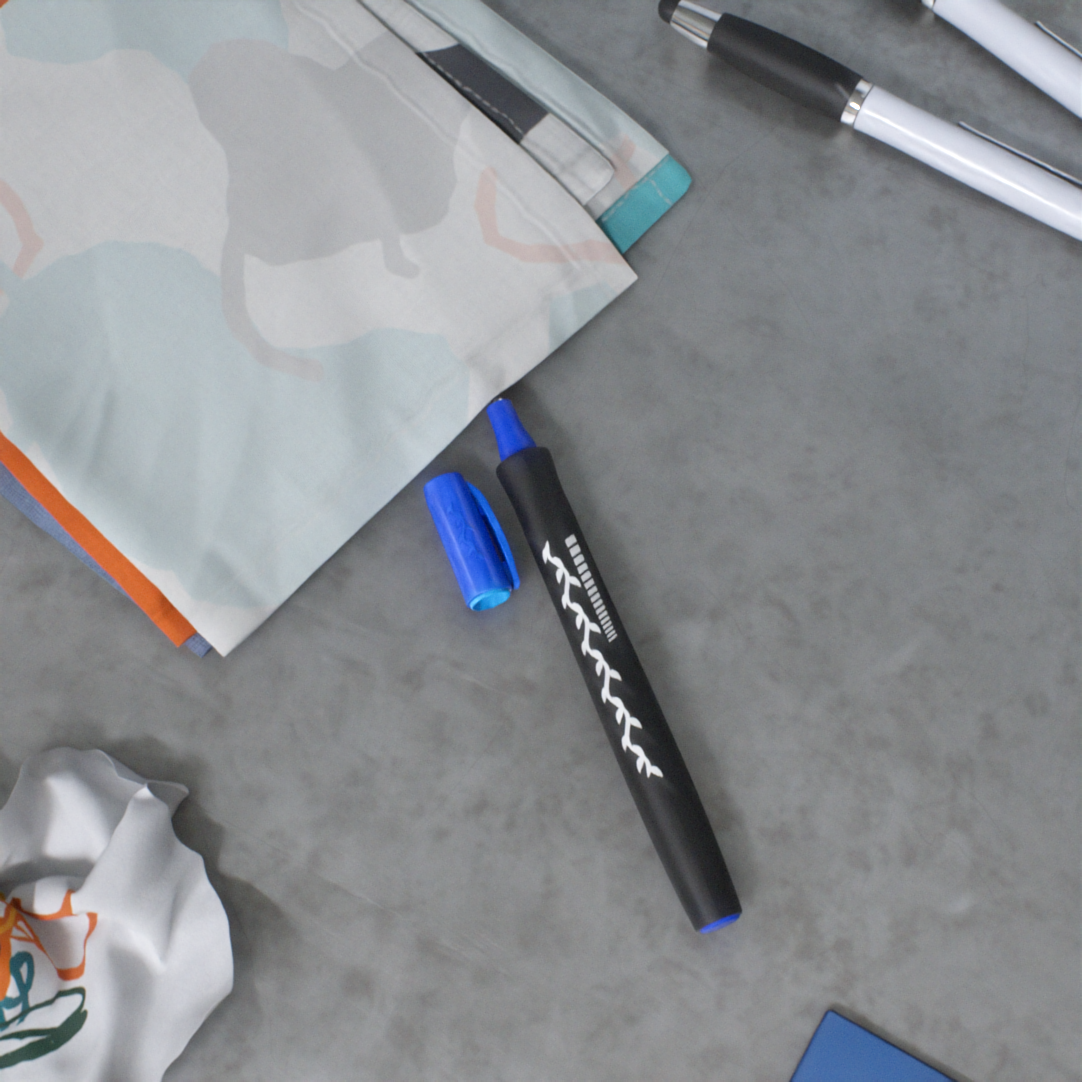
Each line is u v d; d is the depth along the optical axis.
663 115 0.496
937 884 0.435
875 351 0.475
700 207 0.488
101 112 0.483
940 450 0.467
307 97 0.484
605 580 0.458
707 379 0.473
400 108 0.483
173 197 0.476
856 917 0.433
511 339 0.468
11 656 0.454
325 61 0.487
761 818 0.440
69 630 0.456
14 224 0.474
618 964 0.431
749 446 0.468
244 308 0.466
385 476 0.459
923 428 0.469
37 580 0.460
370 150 0.479
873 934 0.432
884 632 0.453
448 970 0.431
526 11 0.505
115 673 0.453
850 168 0.490
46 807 0.436
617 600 0.457
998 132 0.493
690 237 0.485
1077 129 0.493
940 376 0.473
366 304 0.466
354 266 0.469
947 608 0.455
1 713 0.450
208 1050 0.426
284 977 0.431
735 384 0.473
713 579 0.458
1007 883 0.435
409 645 0.454
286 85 0.485
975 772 0.443
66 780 0.433
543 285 0.472
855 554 0.459
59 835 0.437
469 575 0.448
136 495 0.450
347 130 0.481
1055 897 0.434
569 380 0.474
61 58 0.487
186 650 0.454
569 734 0.447
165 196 0.476
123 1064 0.420
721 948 0.432
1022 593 0.456
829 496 0.464
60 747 0.440
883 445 0.467
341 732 0.448
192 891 0.433
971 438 0.468
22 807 0.424
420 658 0.453
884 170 0.490
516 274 0.471
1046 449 0.467
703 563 0.459
